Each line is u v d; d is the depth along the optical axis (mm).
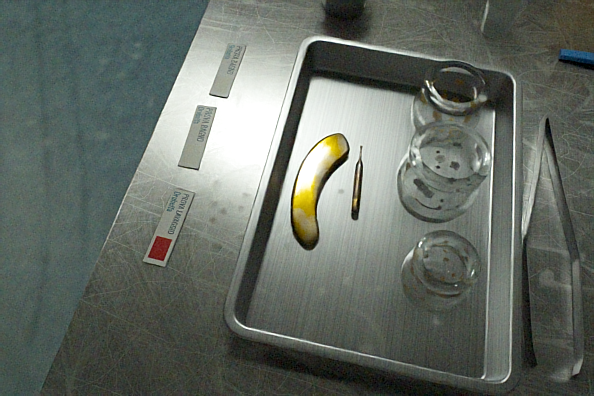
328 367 426
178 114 547
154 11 1925
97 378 417
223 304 449
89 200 1536
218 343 433
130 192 500
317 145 523
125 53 1821
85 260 1445
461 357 432
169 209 491
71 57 1805
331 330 440
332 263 469
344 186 508
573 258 473
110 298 449
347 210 496
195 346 432
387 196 504
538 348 438
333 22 619
